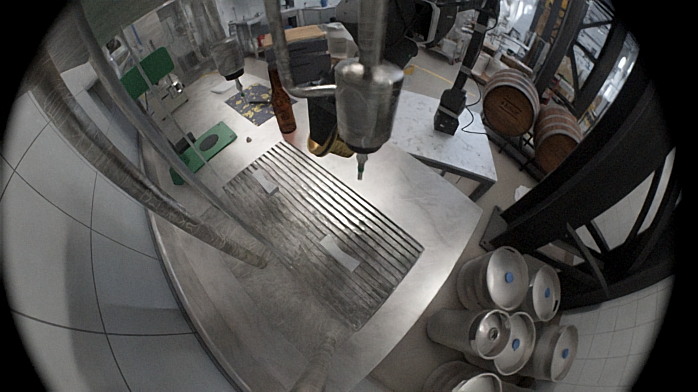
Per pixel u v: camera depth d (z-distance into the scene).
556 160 1.110
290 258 0.396
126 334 0.121
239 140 0.618
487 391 0.581
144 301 0.204
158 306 0.230
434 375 0.890
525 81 1.045
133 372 0.088
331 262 0.426
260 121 0.654
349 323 0.366
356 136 0.118
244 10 2.336
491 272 0.912
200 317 0.295
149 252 0.310
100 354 0.059
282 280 0.402
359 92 0.089
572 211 0.553
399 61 0.171
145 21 0.552
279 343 0.351
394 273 0.375
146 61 0.240
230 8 2.102
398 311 0.376
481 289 0.911
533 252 0.962
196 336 0.266
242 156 0.581
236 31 2.625
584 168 0.511
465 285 1.077
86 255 0.119
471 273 1.060
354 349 0.344
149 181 0.124
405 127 0.700
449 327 0.816
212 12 0.121
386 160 0.551
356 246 0.441
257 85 0.796
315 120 0.185
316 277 0.378
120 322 0.124
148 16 0.537
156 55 0.252
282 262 0.392
